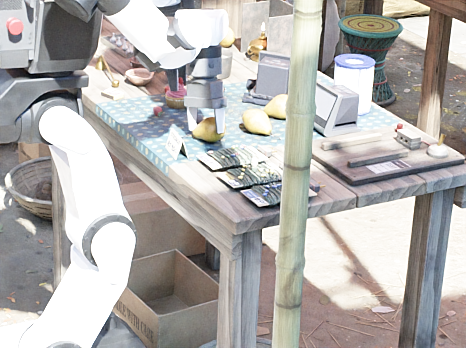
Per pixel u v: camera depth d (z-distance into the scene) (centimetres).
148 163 296.2
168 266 385.1
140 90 327.7
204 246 418.1
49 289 391.6
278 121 311.2
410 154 290.4
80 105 277.0
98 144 279.0
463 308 392.1
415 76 599.0
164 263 383.8
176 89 312.6
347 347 367.5
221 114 291.2
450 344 371.7
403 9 680.2
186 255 416.0
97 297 296.0
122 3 247.7
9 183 433.7
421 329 308.3
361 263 417.3
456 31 670.4
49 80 268.3
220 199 267.0
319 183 273.8
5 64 260.1
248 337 280.1
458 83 592.2
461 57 629.5
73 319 297.7
